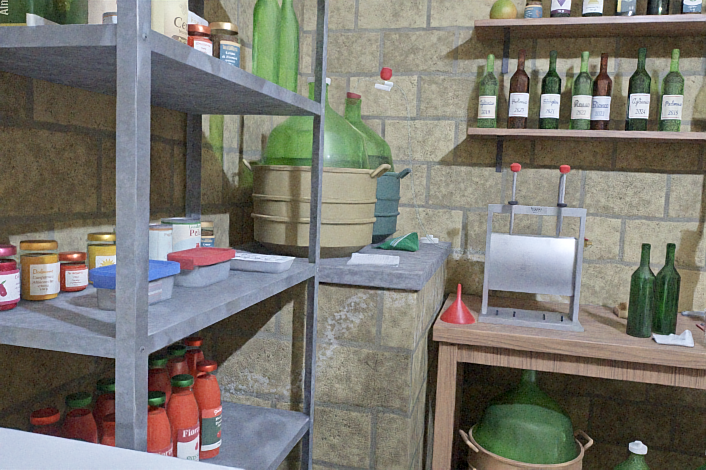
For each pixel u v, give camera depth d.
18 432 0.802
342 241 1.792
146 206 0.839
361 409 1.721
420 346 1.819
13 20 0.892
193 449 1.300
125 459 0.740
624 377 1.850
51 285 1.053
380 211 2.230
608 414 2.430
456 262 2.533
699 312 2.255
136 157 0.810
